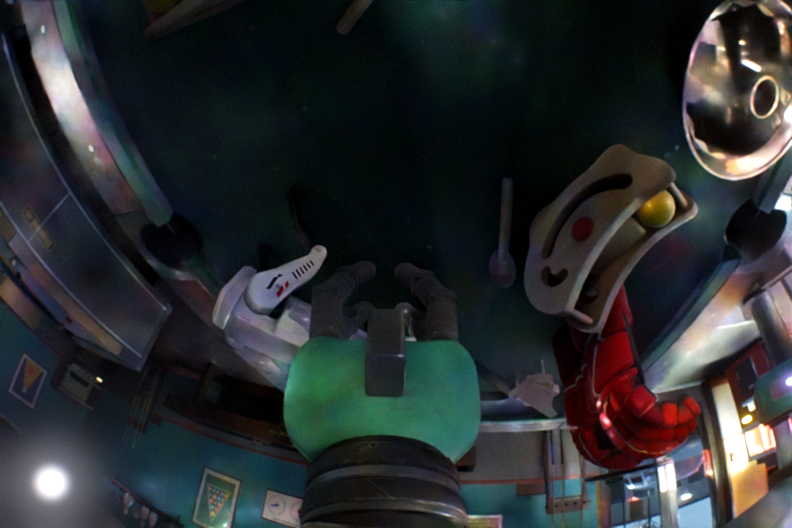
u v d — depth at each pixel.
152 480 2.656
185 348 3.265
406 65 0.305
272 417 3.443
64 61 0.209
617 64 0.270
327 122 0.360
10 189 0.638
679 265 0.482
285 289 0.342
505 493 2.637
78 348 3.076
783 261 0.492
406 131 0.364
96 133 0.311
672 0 0.198
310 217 0.478
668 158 0.339
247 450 3.118
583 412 0.497
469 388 0.133
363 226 0.483
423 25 0.272
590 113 0.319
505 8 0.250
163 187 0.446
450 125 0.354
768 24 0.132
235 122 0.360
